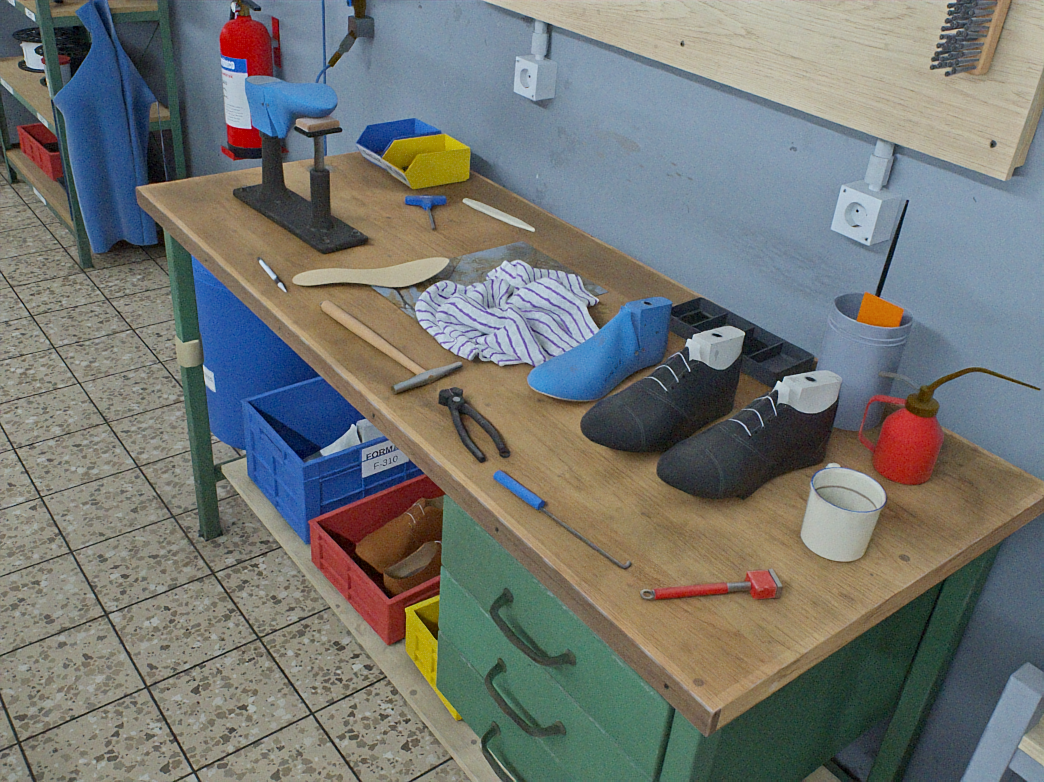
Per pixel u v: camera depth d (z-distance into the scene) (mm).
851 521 1155
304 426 2379
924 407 1294
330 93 1777
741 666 1039
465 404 1426
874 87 1391
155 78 3862
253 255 1793
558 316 1637
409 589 1983
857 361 1381
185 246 1878
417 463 1351
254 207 1963
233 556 2434
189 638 2201
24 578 2320
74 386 3016
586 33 1818
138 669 2118
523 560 1196
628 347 1496
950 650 1512
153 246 3888
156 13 3439
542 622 1262
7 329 3273
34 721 1988
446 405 1417
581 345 1477
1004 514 1296
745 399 1494
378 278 1739
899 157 1452
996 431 1448
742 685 1017
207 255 1794
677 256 1868
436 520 2150
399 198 2078
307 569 2111
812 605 1125
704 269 1822
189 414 2292
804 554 1199
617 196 1955
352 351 1530
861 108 1416
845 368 1395
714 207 1762
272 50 2987
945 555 1216
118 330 3319
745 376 1552
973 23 1184
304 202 1980
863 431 1442
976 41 1230
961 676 1614
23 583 2307
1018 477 1370
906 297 1506
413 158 2205
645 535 1208
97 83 3337
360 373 1478
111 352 3198
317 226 1864
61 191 3927
